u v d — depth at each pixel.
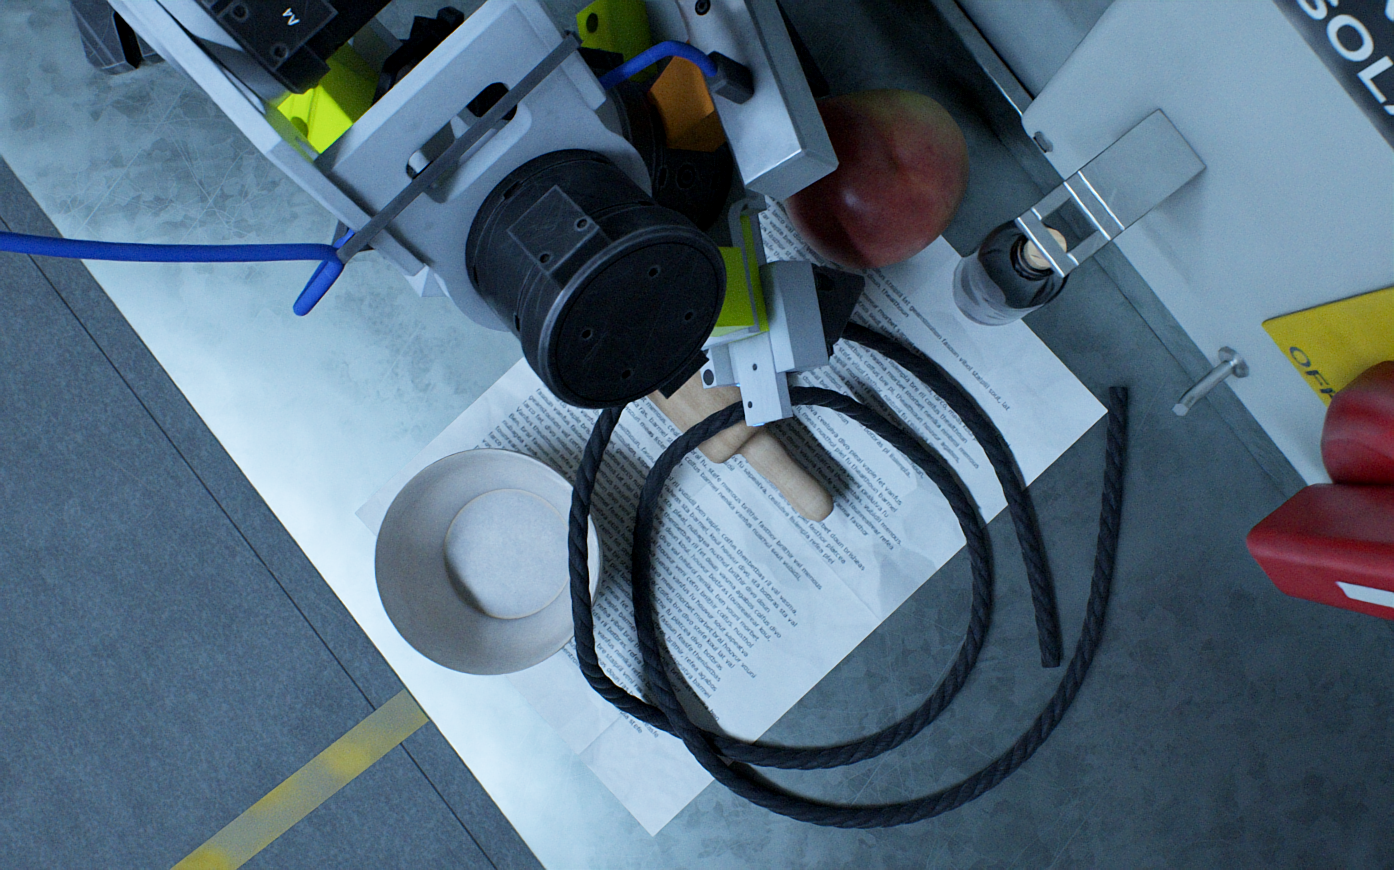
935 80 0.557
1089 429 0.551
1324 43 0.195
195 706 1.425
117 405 1.438
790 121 0.360
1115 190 0.255
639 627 0.540
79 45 0.561
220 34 0.283
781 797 0.539
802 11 0.559
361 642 1.426
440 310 0.555
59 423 1.438
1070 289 0.554
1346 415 0.240
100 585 1.431
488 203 0.324
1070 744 0.546
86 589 1.431
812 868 0.545
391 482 0.552
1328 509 0.239
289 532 0.552
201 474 1.435
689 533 0.550
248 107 0.276
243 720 1.424
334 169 0.291
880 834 0.545
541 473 0.525
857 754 0.538
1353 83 0.195
